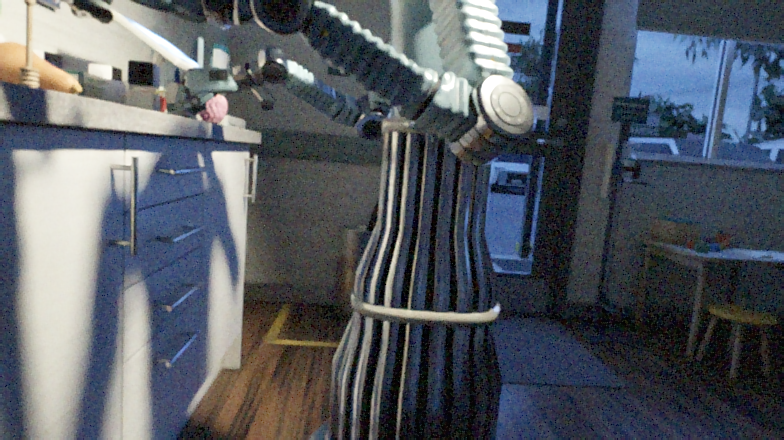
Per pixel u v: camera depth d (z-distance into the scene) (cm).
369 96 126.2
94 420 81.9
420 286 85.8
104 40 161.3
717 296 292.3
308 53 257.1
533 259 282.2
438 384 85.6
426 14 81.6
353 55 56.0
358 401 88.7
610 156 269.8
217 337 154.2
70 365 73.6
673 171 280.1
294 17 53.7
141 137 91.7
